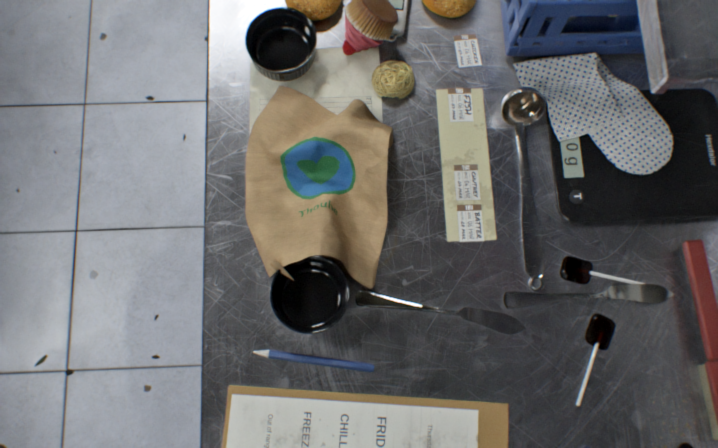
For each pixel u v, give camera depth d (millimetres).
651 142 878
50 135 1779
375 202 849
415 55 922
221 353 816
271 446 786
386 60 919
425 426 796
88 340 1650
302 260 813
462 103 904
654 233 868
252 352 817
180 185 1755
